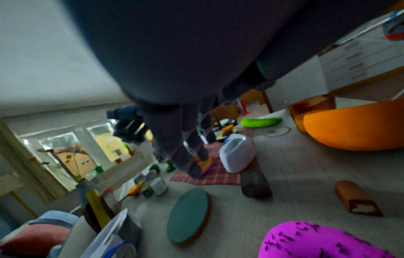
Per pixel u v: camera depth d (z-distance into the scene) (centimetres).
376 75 143.7
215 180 22.1
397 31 67.0
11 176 112.8
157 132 5.5
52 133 162.8
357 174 10.8
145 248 15.5
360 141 10.6
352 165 11.8
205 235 13.0
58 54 102.2
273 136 26.8
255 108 412.3
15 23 70.9
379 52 133.6
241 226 12.0
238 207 14.2
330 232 6.7
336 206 9.5
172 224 15.9
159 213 21.4
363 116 9.9
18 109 130.5
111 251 12.1
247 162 19.5
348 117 10.7
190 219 15.1
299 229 7.4
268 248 7.4
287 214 10.8
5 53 81.3
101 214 26.4
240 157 19.0
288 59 5.6
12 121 134.4
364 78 149.4
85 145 188.5
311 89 160.2
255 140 29.8
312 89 159.6
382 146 10.0
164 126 5.1
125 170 210.1
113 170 83.7
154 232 17.5
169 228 15.5
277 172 16.2
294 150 18.6
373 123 9.5
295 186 13.0
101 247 13.3
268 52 5.9
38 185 125.6
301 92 168.0
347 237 6.2
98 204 27.6
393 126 8.9
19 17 69.5
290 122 29.1
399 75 126.0
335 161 13.2
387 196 8.4
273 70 6.6
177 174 35.4
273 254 7.0
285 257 6.6
